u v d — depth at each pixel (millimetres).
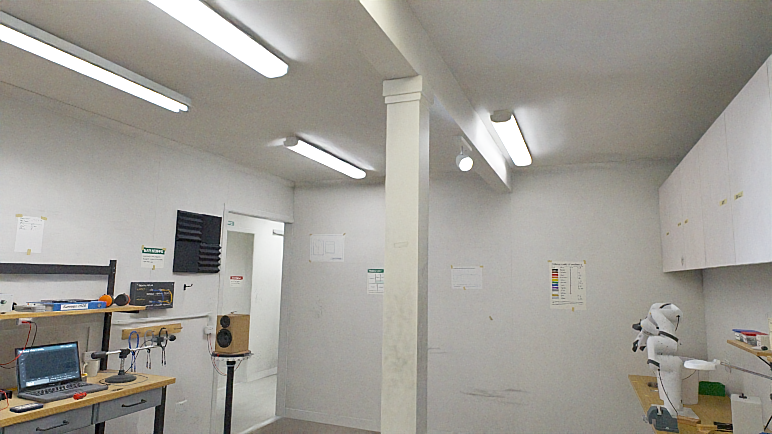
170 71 2501
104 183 3293
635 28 1983
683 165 3076
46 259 2919
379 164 4495
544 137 3534
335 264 5165
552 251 4348
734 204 2094
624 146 3728
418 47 1938
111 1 1861
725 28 1969
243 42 2034
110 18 1987
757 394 2731
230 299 7458
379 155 4159
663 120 3108
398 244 1881
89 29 2081
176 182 3883
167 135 3678
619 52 2194
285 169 4791
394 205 1909
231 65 2414
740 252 2037
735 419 2347
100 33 2115
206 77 2569
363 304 4982
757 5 1801
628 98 2745
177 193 3889
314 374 5091
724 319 3318
